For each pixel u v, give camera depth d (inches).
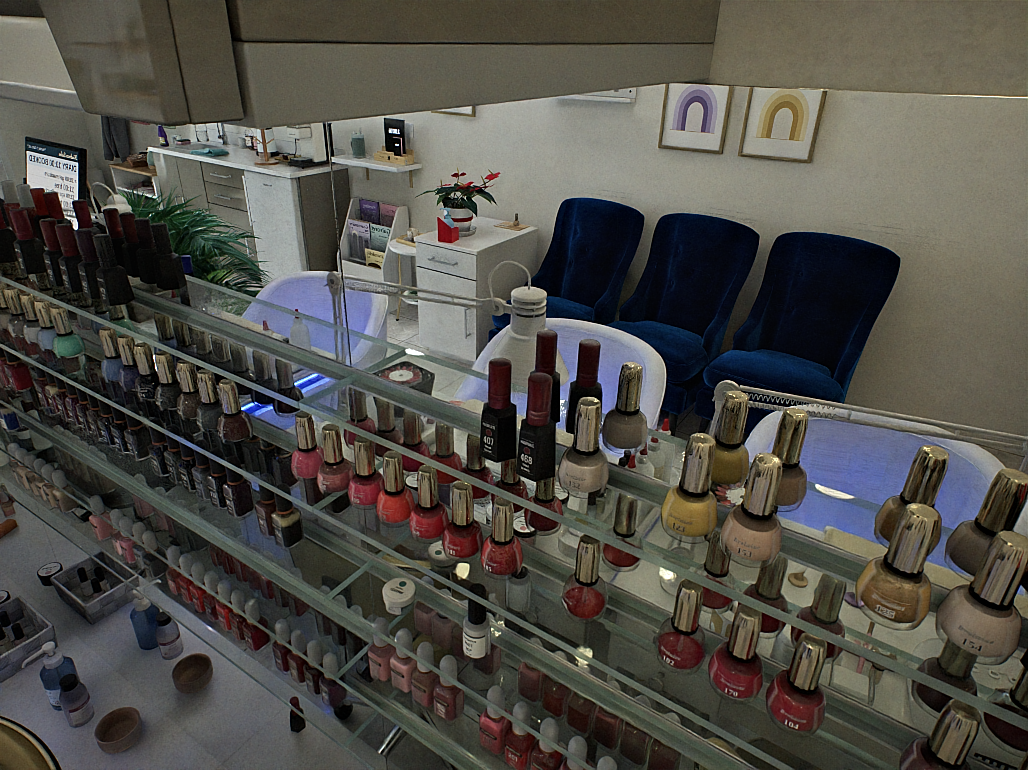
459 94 8.33
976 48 12.53
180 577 39.34
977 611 14.21
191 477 33.58
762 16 14.22
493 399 20.02
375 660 29.37
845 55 13.66
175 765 53.45
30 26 6.24
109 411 36.80
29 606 64.05
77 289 32.74
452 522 23.05
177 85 5.51
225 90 5.86
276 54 6.13
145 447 36.34
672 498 17.45
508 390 19.94
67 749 54.59
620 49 11.42
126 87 5.64
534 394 18.82
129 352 32.93
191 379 30.69
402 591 27.11
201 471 33.61
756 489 16.16
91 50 5.73
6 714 57.27
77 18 5.67
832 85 13.96
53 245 32.90
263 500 30.36
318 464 27.13
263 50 6.01
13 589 69.59
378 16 6.97
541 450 19.38
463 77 8.30
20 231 34.29
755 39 14.44
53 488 46.83
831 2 13.48
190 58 5.54
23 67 6.56
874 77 13.52
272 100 6.21
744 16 14.40
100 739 54.36
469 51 8.27
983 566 14.08
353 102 6.99
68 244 32.02
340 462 26.17
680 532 17.44
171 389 31.68
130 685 59.74
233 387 28.85
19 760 36.94
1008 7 12.11
